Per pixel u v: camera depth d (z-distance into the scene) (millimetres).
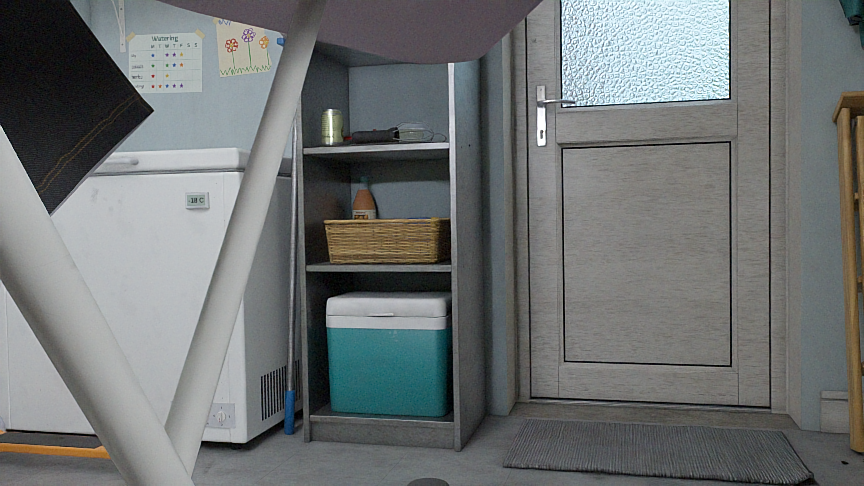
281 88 564
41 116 581
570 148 2660
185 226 2179
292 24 602
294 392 2357
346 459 2111
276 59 2681
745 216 2515
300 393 2523
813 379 2302
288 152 2685
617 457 2065
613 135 2607
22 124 573
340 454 2156
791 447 2115
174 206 2185
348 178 2605
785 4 2457
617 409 2591
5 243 234
